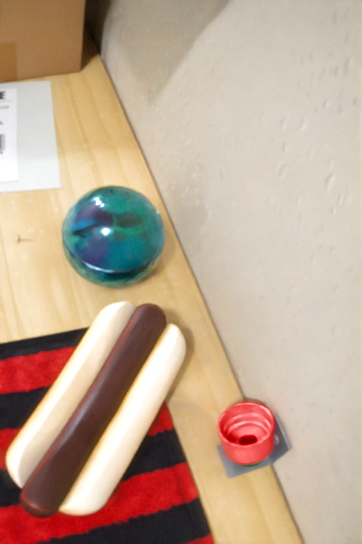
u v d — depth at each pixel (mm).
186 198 408
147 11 413
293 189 262
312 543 299
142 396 301
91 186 453
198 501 309
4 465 302
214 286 386
